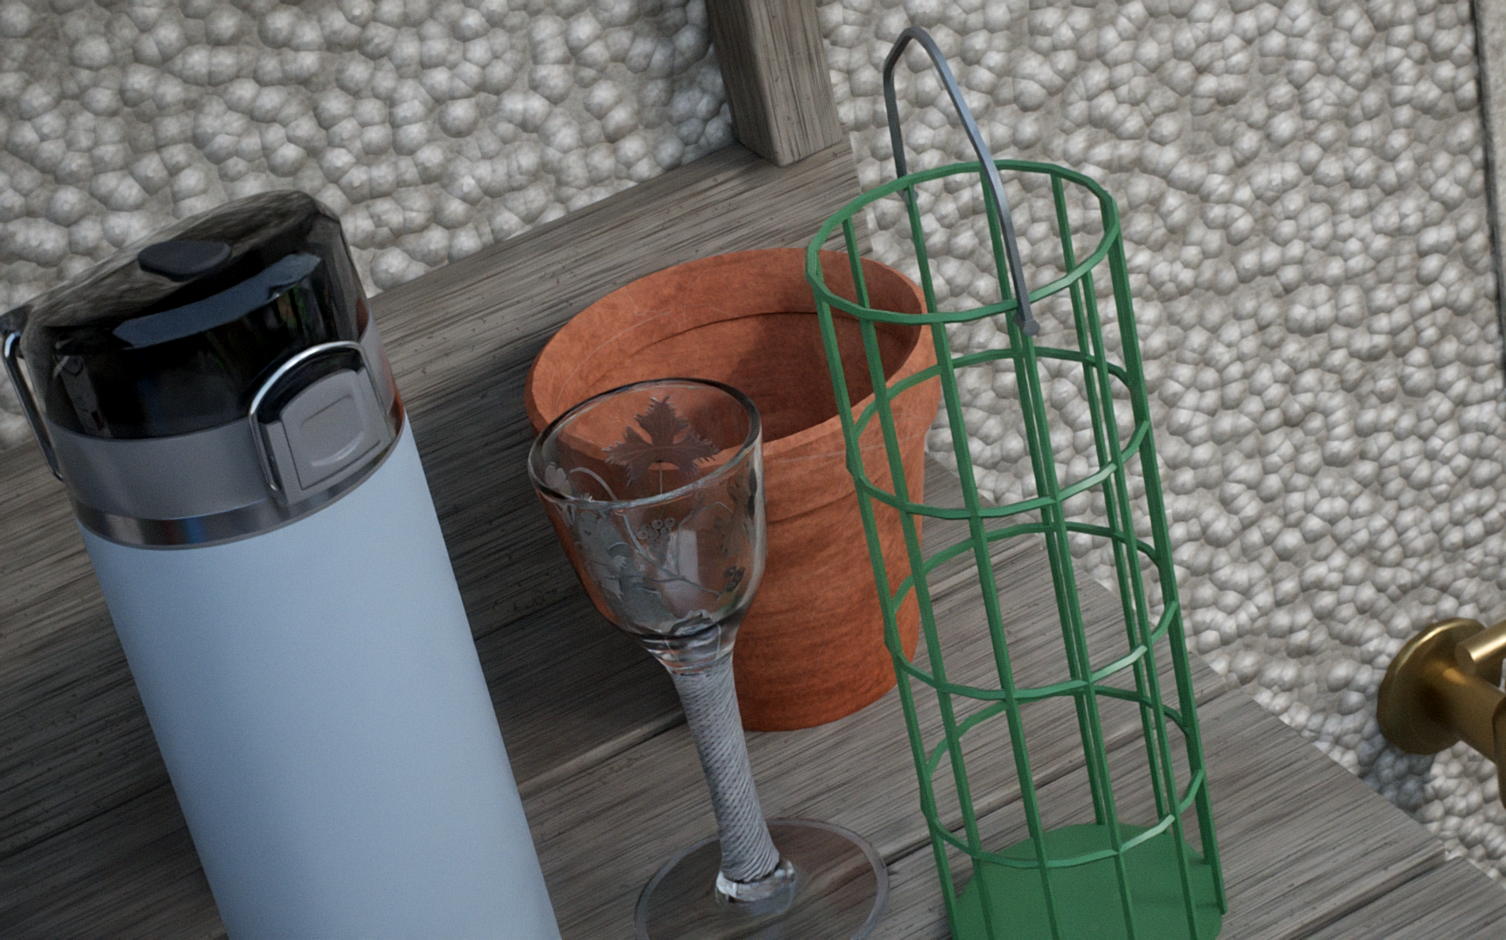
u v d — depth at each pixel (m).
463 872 0.802
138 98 0.941
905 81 1.064
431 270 1.009
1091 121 1.106
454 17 0.978
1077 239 1.124
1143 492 1.184
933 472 1.079
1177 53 1.112
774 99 1.005
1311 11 1.132
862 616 0.954
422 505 0.773
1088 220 1.123
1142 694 0.871
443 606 0.782
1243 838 0.895
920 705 0.974
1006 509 0.765
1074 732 0.948
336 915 0.793
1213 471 1.196
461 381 1.006
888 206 1.081
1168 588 0.812
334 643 0.756
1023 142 1.096
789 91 1.006
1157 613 1.211
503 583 1.043
